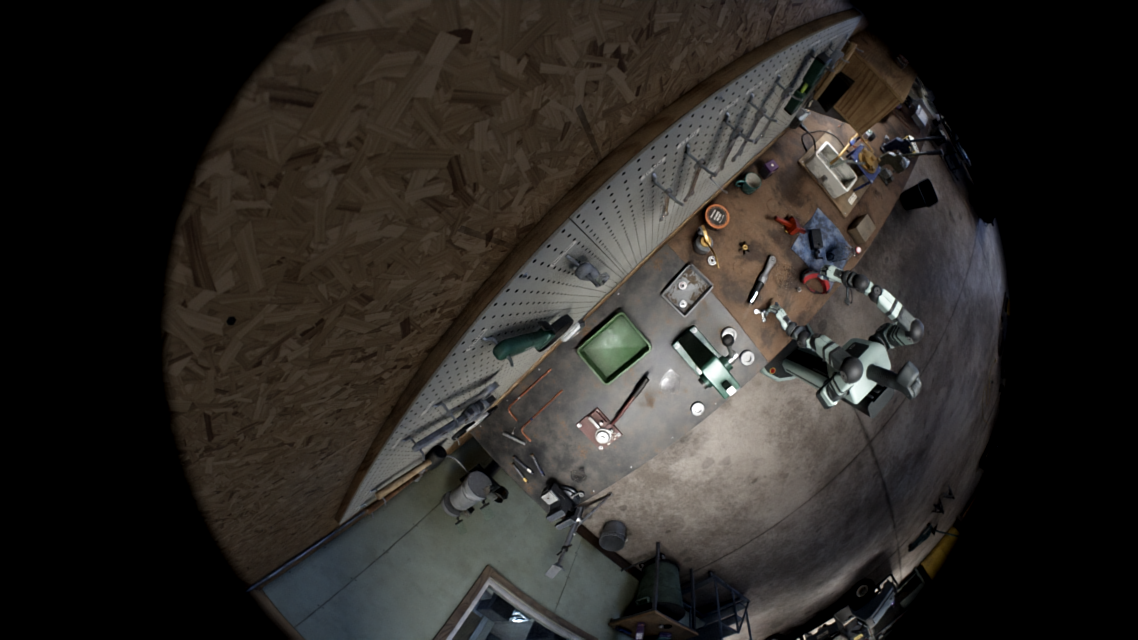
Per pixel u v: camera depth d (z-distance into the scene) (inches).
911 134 26.02
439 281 10.59
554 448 57.35
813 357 56.31
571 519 50.11
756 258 44.64
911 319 21.83
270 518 8.65
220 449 3.51
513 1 2.92
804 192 40.38
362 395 11.82
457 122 5.29
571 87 6.60
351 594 27.03
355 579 30.71
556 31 4.32
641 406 52.30
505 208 10.05
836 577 73.69
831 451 74.28
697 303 46.78
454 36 3.08
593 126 9.13
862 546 69.72
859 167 30.38
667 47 6.70
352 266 6.22
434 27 2.60
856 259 39.04
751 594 85.96
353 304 7.30
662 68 7.84
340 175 3.95
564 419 56.04
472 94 4.82
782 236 42.87
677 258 47.97
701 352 38.14
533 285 16.12
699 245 43.47
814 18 6.10
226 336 3.09
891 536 63.77
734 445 83.03
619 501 94.24
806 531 78.14
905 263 59.18
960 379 49.88
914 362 61.29
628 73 7.27
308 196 3.58
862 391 31.60
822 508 75.99
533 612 55.12
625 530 95.26
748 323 46.30
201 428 2.46
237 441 4.49
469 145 6.24
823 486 75.65
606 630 60.73
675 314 49.16
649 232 27.79
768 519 81.99
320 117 2.52
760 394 79.61
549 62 5.23
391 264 7.59
